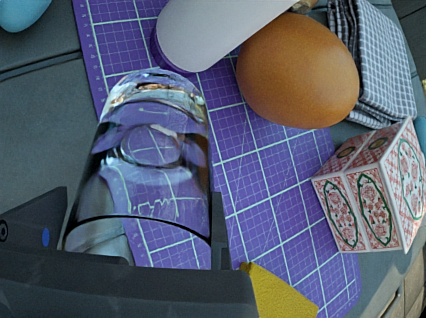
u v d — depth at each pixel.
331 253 0.420
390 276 0.489
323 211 0.425
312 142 0.435
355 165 0.365
